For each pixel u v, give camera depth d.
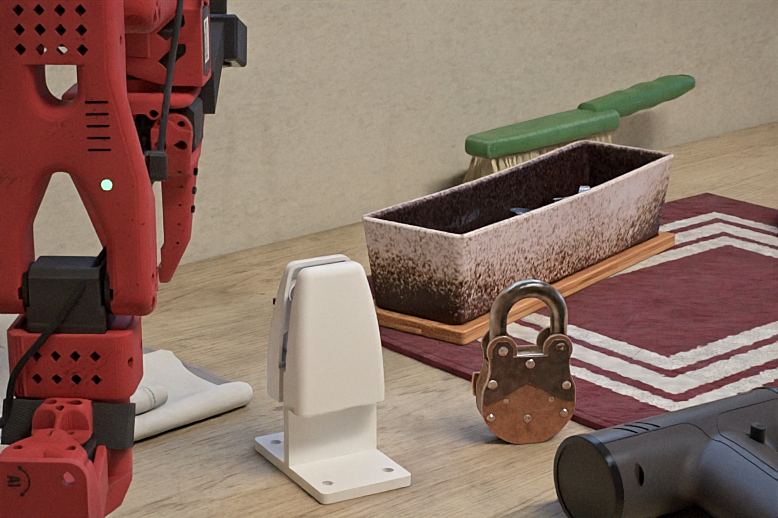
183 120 0.850
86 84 0.690
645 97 1.482
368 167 1.352
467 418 0.956
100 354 0.718
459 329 1.059
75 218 1.174
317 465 0.879
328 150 1.319
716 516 0.800
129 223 0.705
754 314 1.116
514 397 0.913
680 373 1.012
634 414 0.950
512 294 0.900
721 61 1.637
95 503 0.672
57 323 0.710
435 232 1.051
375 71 1.336
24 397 0.725
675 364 1.027
